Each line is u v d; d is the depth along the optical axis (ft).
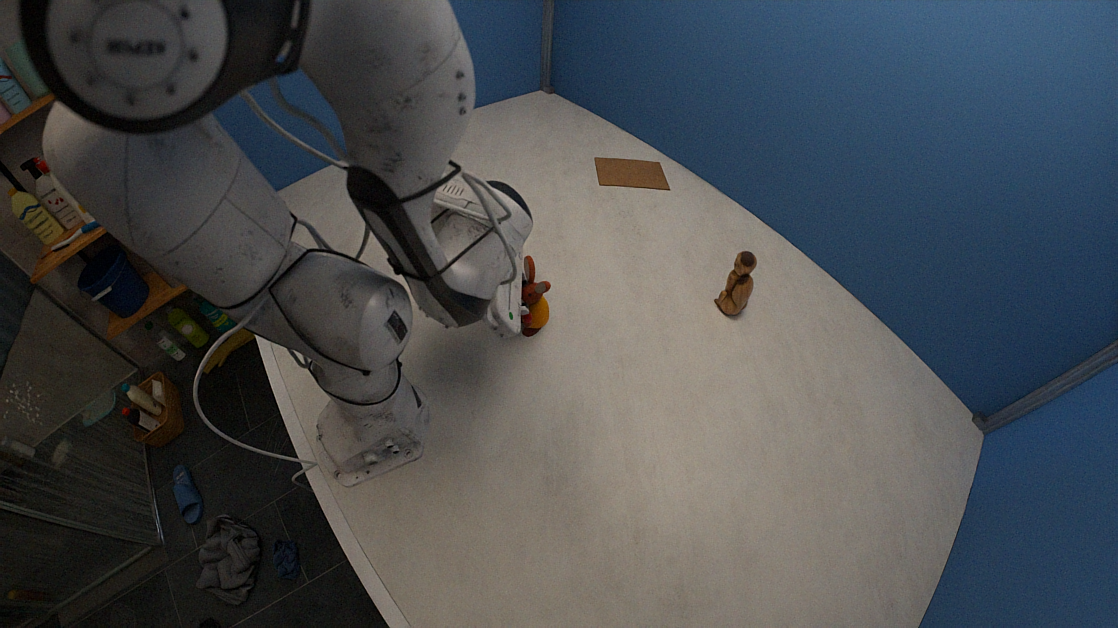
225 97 0.401
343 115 0.741
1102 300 1.215
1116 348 1.159
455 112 0.837
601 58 3.750
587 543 1.865
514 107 4.352
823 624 1.583
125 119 0.303
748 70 2.653
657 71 3.343
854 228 2.671
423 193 0.937
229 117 2.528
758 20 2.316
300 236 2.981
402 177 0.872
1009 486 1.607
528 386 2.349
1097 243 1.152
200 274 0.711
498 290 1.963
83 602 2.501
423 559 1.760
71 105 0.243
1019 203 1.509
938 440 2.208
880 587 1.667
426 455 2.072
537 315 2.419
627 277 2.872
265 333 1.149
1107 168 0.961
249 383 4.620
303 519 3.755
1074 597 0.744
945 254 2.111
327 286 1.090
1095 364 1.304
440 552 1.789
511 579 1.742
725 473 2.095
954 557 1.666
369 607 3.328
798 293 2.918
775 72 2.487
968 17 1.228
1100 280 1.196
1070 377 1.482
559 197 3.354
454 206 1.361
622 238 3.104
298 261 1.129
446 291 1.300
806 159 2.714
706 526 1.924
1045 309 1.582
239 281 0.803
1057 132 1.132
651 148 3.962
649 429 2.234
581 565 1.800
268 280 0.975
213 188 0.624
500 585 1.722
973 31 1.251
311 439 2.052
